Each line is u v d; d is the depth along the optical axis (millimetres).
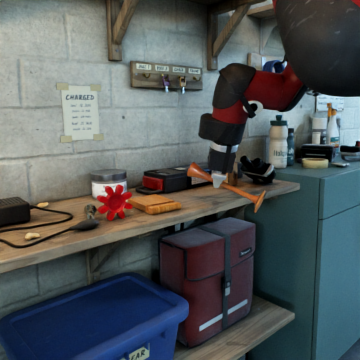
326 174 1317
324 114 1899
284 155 1446
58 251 641
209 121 827
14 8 853
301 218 1328
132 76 1076
